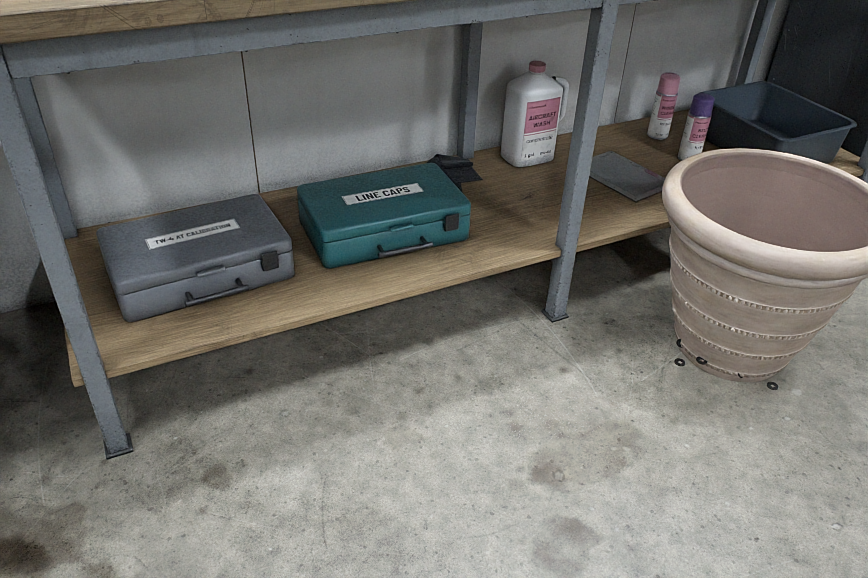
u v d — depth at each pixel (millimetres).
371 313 1975
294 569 1365
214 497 1487
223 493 1496
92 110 1748
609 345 1903
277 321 1591
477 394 1745
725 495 1533
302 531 1431
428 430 1649
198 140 1903
